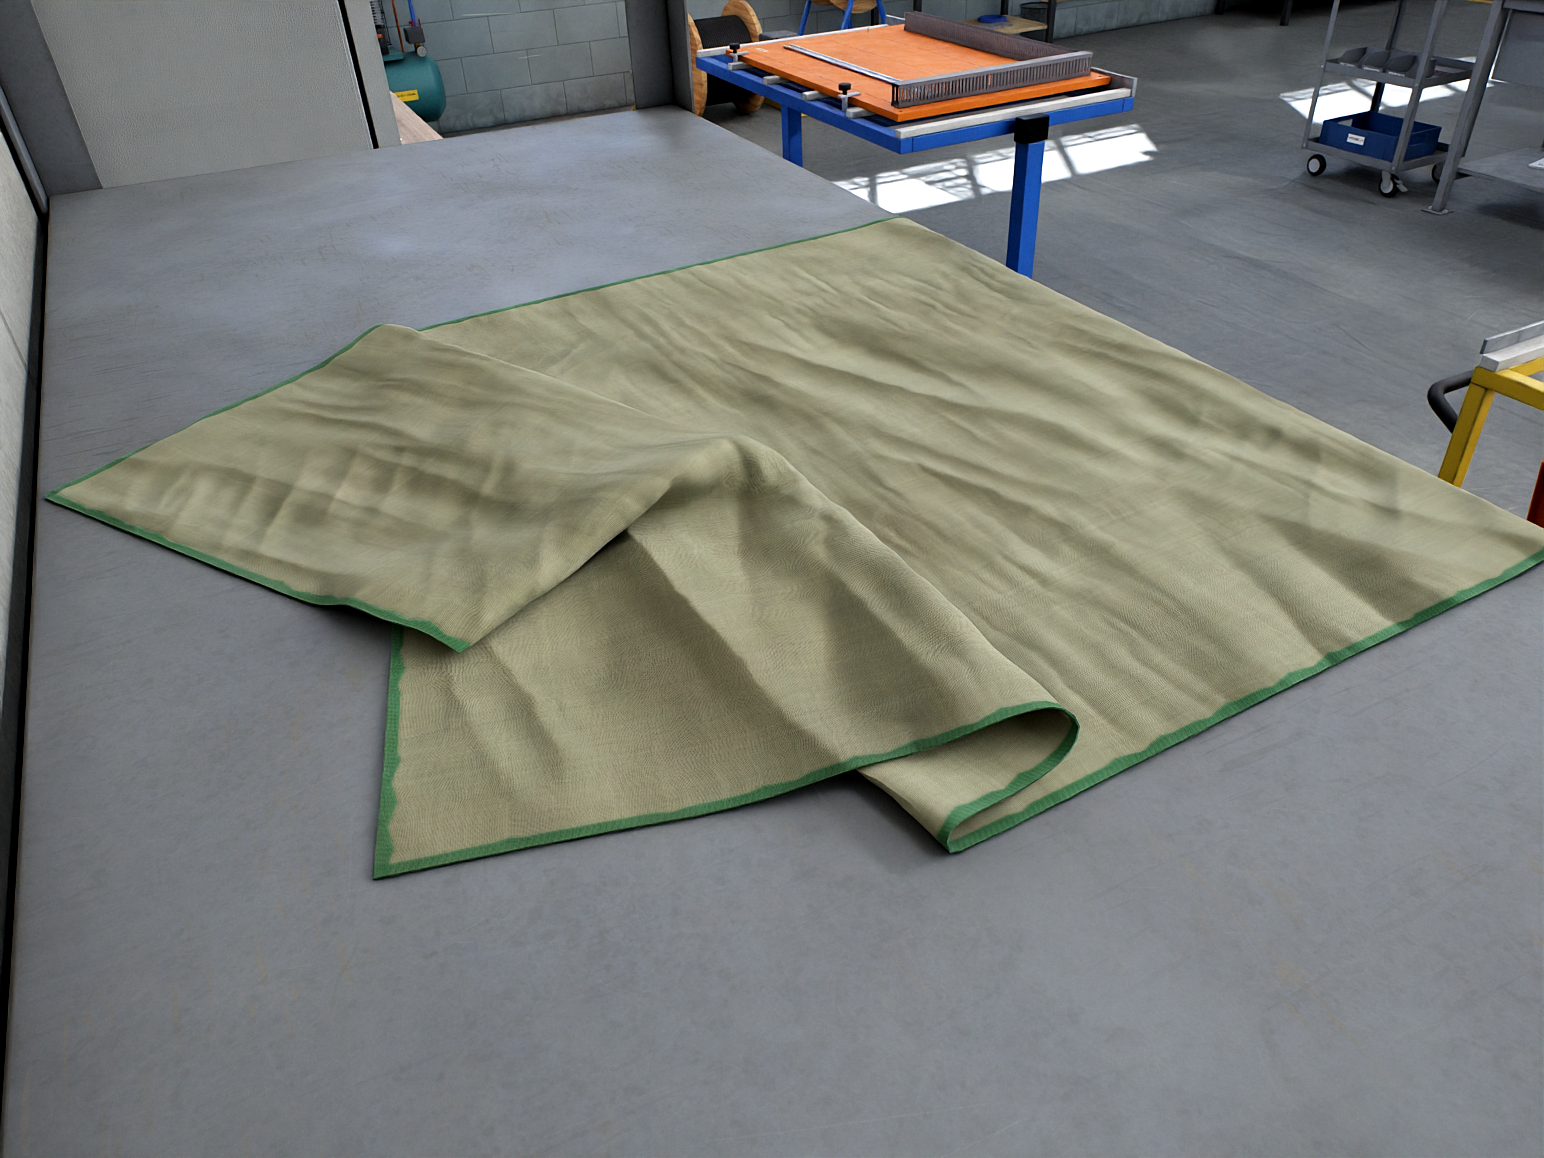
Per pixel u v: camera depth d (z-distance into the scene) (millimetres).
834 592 341
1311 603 342
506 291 582
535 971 248
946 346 504
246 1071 231
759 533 375
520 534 371
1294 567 357
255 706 323
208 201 729
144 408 485
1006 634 335
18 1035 240
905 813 281
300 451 445
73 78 957
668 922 257
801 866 268
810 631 328
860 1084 223
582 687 322
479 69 6852
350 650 343
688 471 380
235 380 505
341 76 1044
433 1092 226
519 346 522
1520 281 4396
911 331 519
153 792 297
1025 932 251
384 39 6202
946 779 281
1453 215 5035
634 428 429
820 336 519
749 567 357
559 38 6971
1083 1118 216
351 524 399
